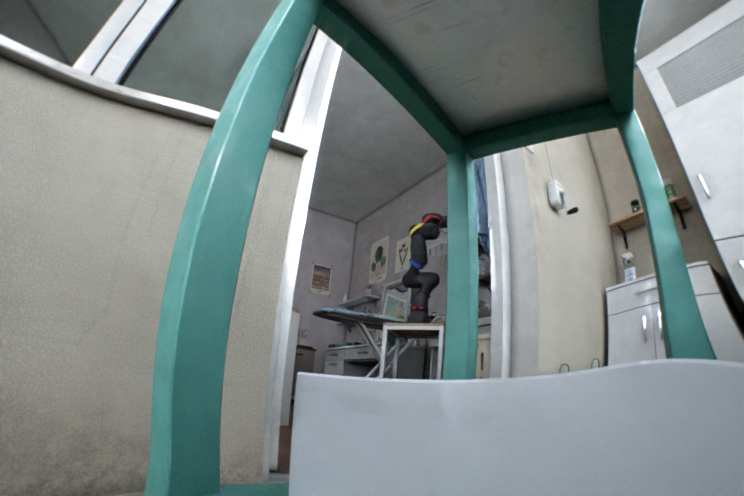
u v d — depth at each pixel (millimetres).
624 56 356
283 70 298
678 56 1455
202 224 221
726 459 86
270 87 283
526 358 1306
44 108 589
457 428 149
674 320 329
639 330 1437
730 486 85
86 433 494
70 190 583
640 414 100
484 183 2000
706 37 1382
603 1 311
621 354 1498
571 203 1768
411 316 2317
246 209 252
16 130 556
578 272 1609
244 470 642
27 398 469
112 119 667
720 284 1249
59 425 479
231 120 251
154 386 198
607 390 112
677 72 1436
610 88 425
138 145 700
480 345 1614
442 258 3743
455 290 563
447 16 405
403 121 3461
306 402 209
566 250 1582
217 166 235
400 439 164
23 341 483
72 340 523
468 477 135
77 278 557
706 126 1282
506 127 601
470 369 516
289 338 2273
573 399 121
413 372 3411
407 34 449
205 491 174
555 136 558
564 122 526
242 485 212
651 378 102
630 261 1905
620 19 316
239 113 254
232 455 641
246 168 256
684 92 1389
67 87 622
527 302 1385
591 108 495
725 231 1147
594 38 374
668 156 1728
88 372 524
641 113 1932
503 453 131
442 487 140
